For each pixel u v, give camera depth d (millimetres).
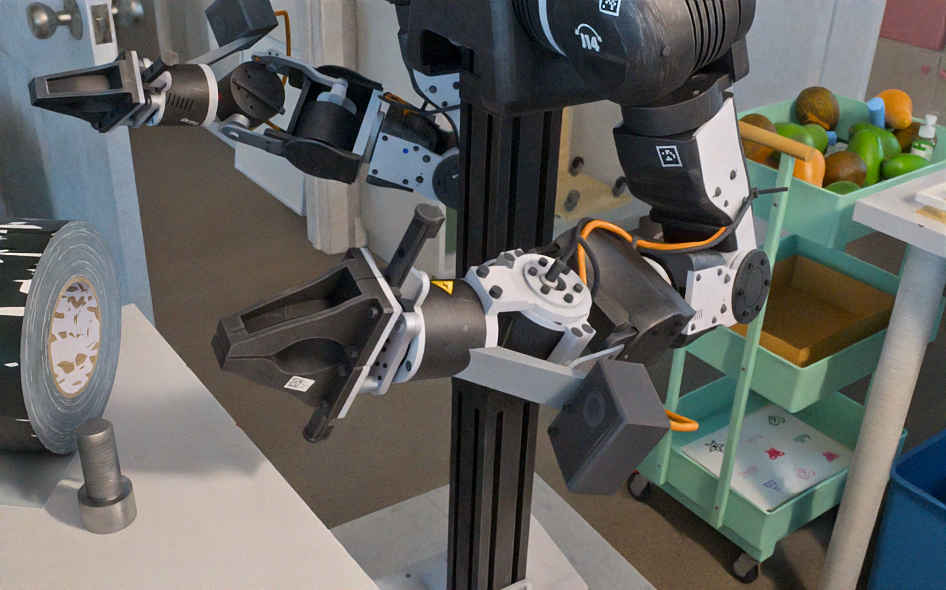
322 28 2587
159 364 722
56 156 1745
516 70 698
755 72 2795
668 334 648
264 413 2202
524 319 567
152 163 3476
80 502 560
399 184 932
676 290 680
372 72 2637
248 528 574
